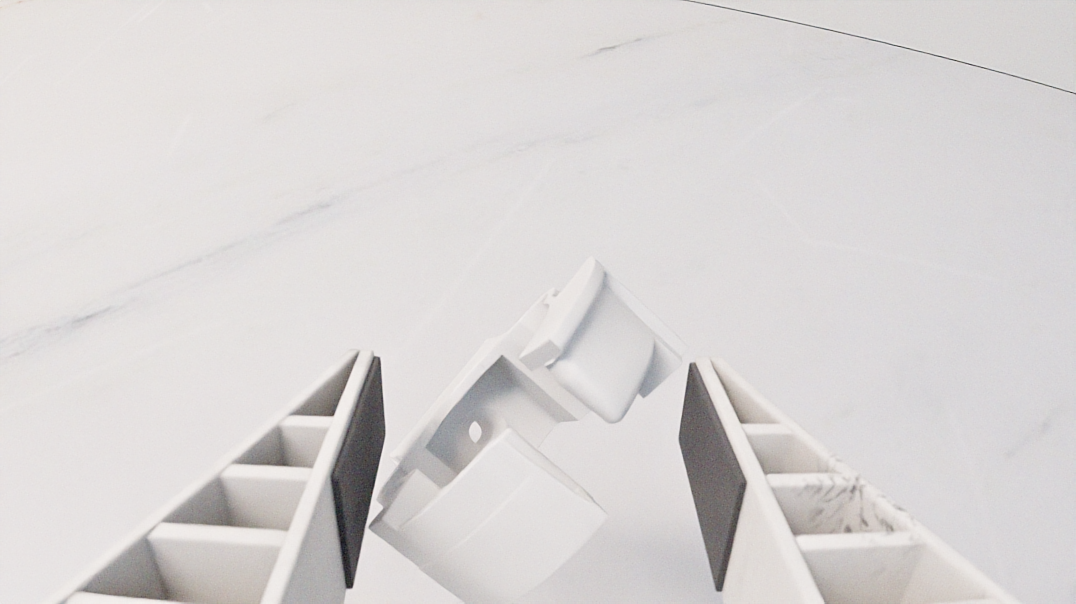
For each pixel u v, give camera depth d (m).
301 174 0.344
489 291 0.304
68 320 0.282
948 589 0.076
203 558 0.076
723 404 0.105
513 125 0.375
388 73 0.399
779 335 0.298
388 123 0.371
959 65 0.450
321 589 0.083
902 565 0.080
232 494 0.087
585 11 0.454
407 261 0.312
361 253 0.314
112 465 0.244
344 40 0.419
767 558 0.081
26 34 0.418
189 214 0.323
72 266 0.300
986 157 0.388
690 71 0.418
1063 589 0.232
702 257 0.324
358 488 0.100
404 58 0.410
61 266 0.300
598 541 0.239
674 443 0.264
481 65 0.409
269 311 0.291
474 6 0.451
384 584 0.226
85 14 0.433
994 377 0.290
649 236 0.330
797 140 0.383
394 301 0.298
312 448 0.098
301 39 0.418
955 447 0.268
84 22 0.427
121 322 0.283
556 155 0.362
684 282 0.314
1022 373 0.292
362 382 0.108
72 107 0.371
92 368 0.268
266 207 0.328
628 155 0.365
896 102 0.414
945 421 0.275
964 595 0.074
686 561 0.236
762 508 0.084
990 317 0.312
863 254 0.331
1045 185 0.376
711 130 0.383
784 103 0.404
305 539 0.077
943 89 0.429
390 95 0.386
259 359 0.276
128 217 0.320
